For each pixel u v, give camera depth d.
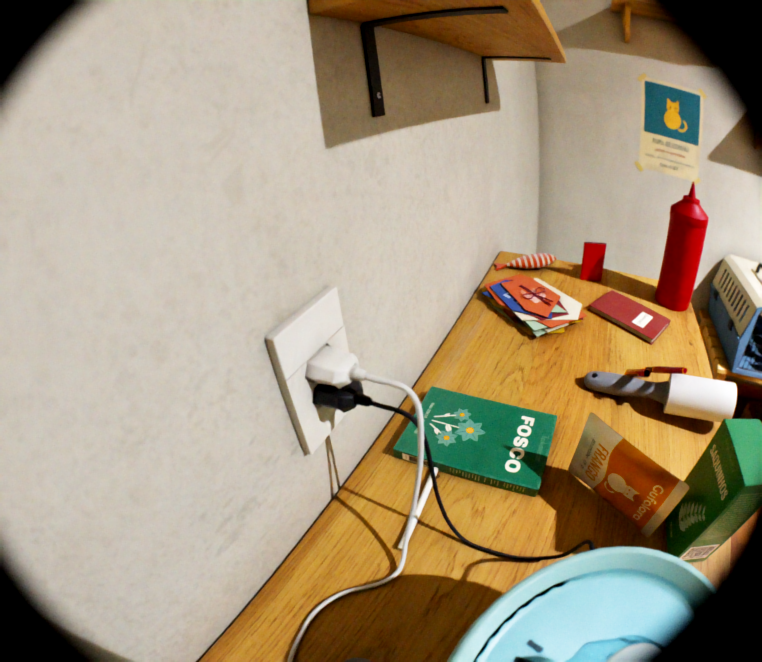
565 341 0.537
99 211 0.139
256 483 0.271
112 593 0.157
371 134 0.314
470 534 0.319
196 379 0.210
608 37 0.877
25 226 0.108
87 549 0.146
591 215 1.306
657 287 0.588
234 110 0.189
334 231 0.299
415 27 0.293
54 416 0.133
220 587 0.246
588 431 0.314
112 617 0.154
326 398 0.298
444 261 0.527
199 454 0.219
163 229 0.173
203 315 0.207
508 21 0.250
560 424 0.411
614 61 0.922
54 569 0.124
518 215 0.998
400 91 0.340
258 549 0.284
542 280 0.699
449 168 0.486
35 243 0.114
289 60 0.211
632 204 1.185
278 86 0.211
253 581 0.283
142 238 0.163
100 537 0.155
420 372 0.526
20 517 0.111
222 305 0.218
